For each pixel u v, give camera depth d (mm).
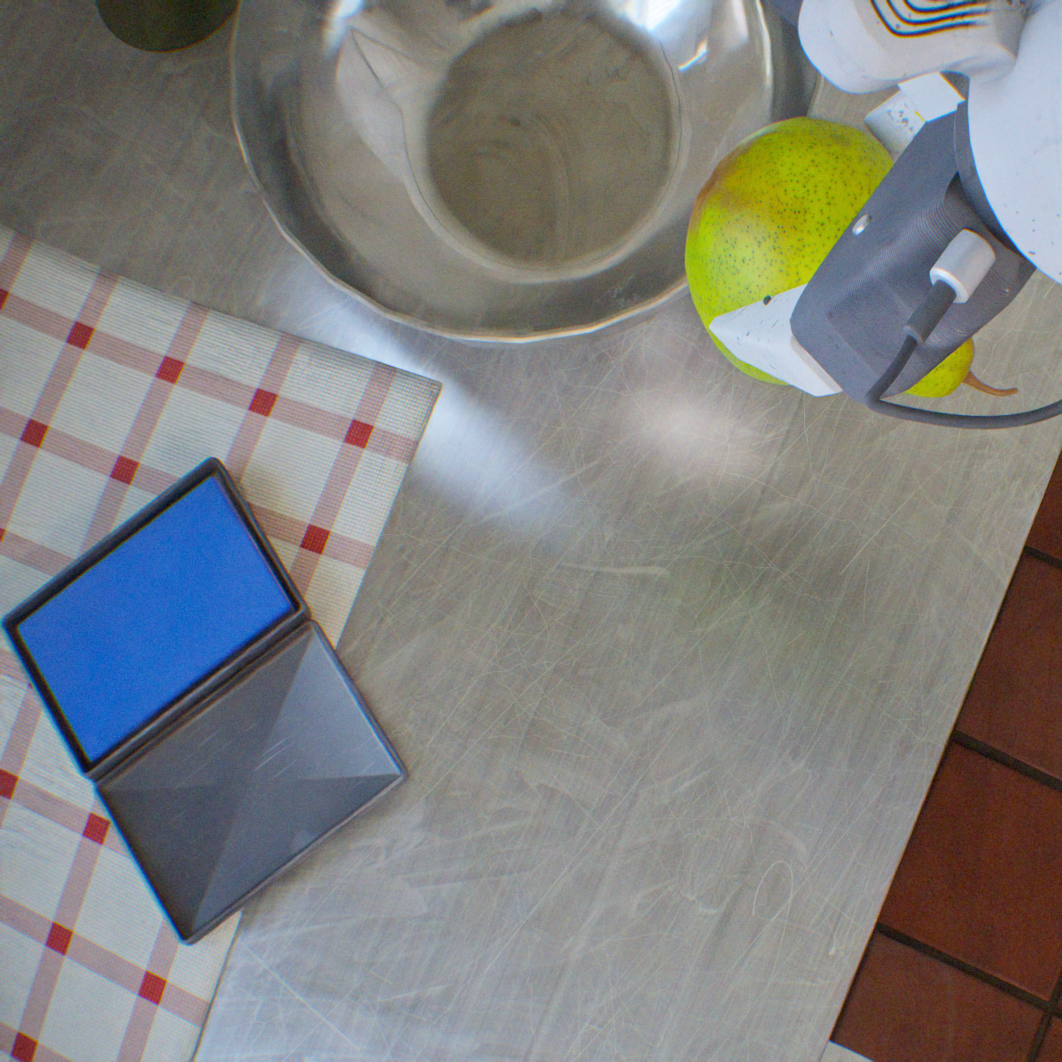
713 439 877
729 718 853
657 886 839
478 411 879
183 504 854
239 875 834
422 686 855
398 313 787
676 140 900
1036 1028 1717
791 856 842
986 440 877
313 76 870
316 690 850
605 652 858
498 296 874
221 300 889
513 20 912
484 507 871
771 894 839
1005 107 472
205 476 863
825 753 850
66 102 909
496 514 870
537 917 836
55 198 899
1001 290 524
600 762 849
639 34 909
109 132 906
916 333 511
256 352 883
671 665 857
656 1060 825
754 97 878
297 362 882
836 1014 829
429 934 834
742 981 831
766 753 850
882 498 872
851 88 470
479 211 893
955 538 869
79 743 834
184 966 829
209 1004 827
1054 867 1745
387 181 887
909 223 519
